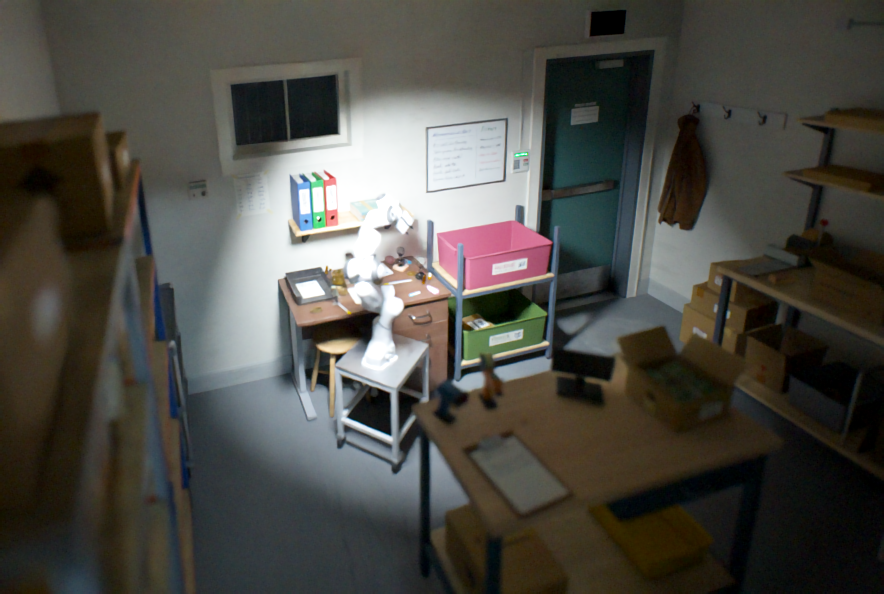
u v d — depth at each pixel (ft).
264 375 12.737
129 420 4.871
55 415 2.830
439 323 11.425
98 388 3.019
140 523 3.873
